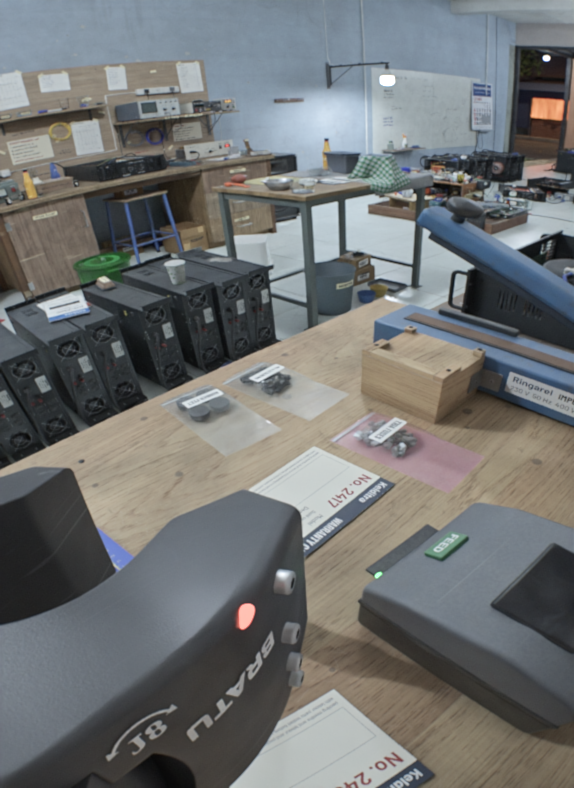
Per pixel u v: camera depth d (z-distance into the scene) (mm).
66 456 597
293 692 335
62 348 1707
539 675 231
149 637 68
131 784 64
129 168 3004
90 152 3345
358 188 2146
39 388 1690
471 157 5765
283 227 4335
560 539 318
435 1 4519
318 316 2667
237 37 3470
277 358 773
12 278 3204
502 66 6078
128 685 59
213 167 3398
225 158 3428
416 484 528
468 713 305
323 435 609
